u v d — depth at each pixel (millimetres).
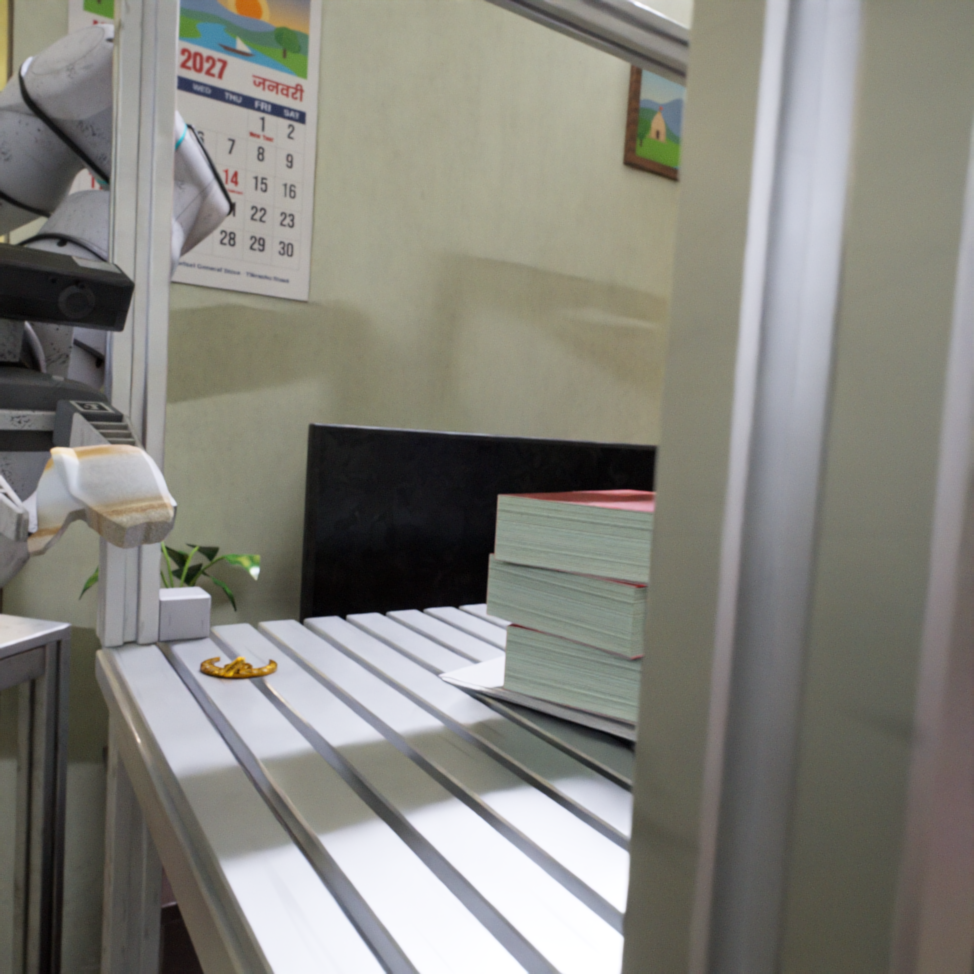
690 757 99
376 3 1224
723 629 96
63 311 390
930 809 75
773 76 91
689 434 100
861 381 80
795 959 86
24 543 569
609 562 472
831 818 82
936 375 74
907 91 77
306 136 1178
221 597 1177
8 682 873
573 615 492
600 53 1464
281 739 438
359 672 567
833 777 82
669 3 1543
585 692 495
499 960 264
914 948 76
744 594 96
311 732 458
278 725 458
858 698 80
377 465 1098
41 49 995
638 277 1564
